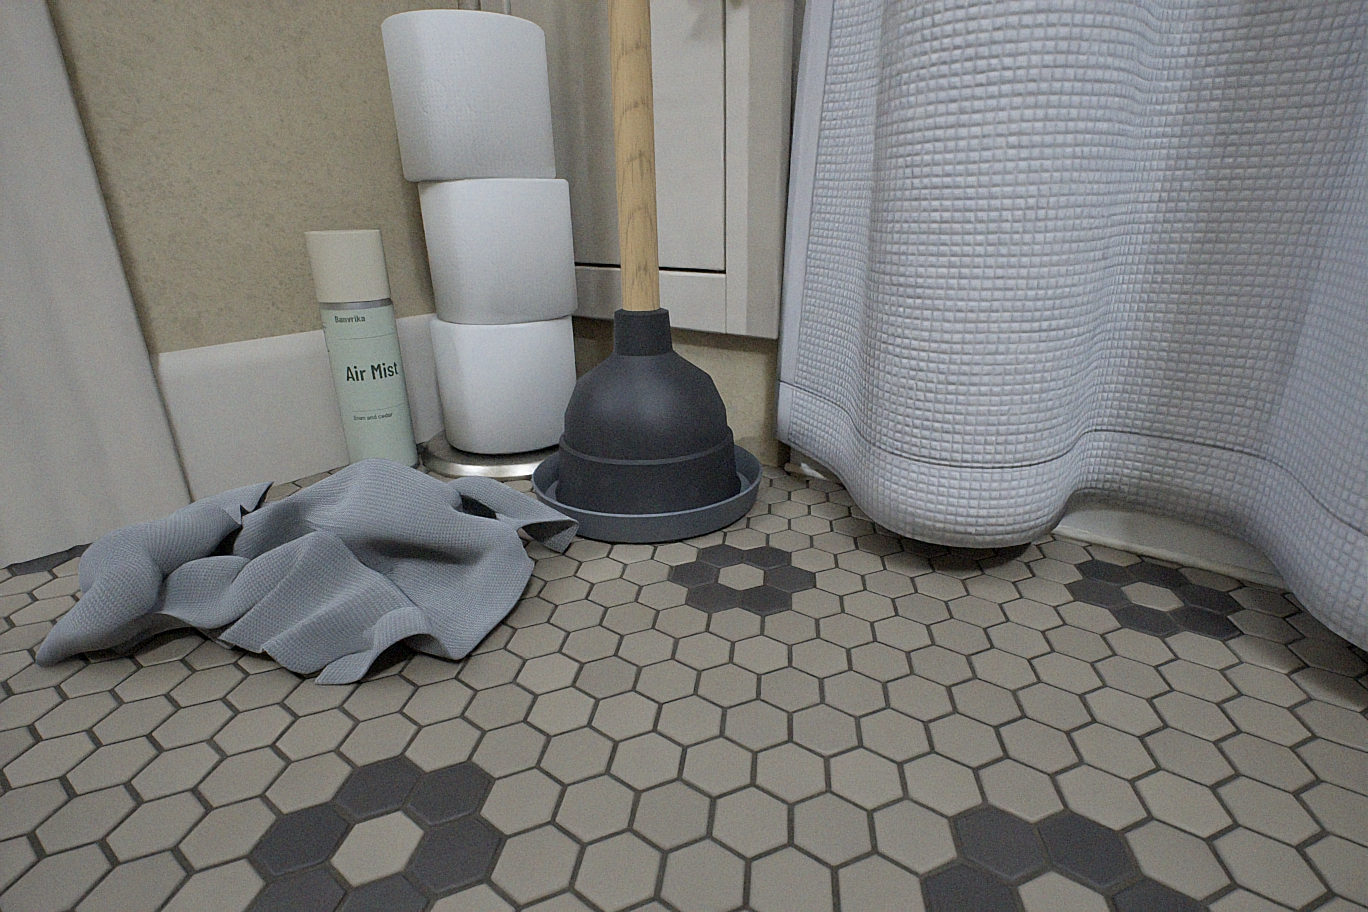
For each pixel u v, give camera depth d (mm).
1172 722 284
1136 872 223
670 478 440
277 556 351
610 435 437
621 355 457
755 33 454
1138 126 344
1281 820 239
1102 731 280
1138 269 373
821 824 240
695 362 581
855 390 427
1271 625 347
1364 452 280
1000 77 298
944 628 348
